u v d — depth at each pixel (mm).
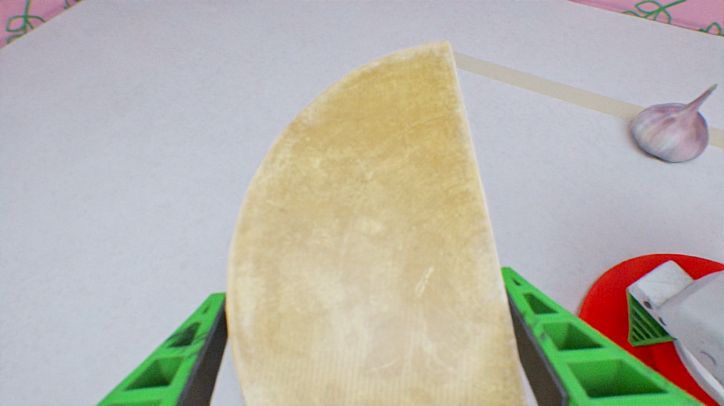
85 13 564
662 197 378
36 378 307
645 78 464
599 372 87
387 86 121
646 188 383
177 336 103
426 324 104
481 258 108
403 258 108
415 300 105
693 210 369
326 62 496
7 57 516
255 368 102
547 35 511
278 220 111
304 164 115
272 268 107
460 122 118
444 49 124
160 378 98
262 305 105
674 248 350
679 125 371
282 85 476
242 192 394
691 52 485
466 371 101
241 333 103
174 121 449
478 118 438
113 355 314
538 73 474
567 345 99
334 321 104
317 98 120
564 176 394
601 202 376
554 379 83
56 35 538
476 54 496
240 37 528
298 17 548
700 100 364
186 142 431
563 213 371
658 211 370
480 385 101
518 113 441
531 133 425
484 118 438
